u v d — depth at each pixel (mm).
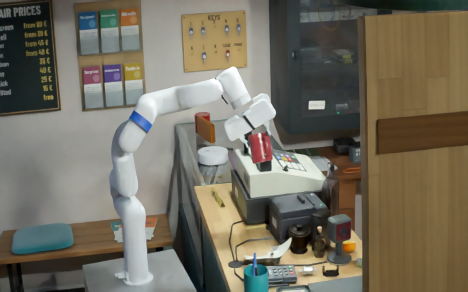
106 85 4101
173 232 4442
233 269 2540
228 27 4140
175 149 4307
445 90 1148
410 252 1185
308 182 2892
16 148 4130
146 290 2860
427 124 1151
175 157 4320
